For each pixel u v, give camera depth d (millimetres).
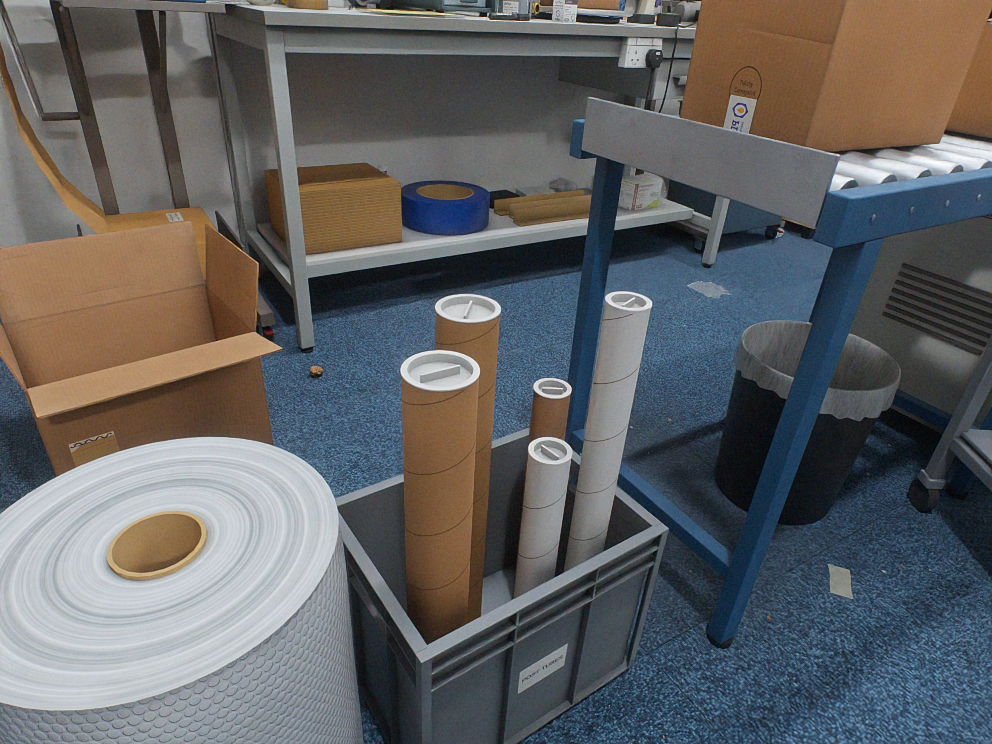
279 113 1581
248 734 544
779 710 1023
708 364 2009
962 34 874
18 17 1774
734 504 1445
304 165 2361
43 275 1334
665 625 1152
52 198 2006
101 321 1437
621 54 2016
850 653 1122
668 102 3128
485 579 1202
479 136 2679
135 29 1920
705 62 940
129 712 473
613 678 1043
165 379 1125
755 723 1002
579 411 1343
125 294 1445
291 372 1830
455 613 800
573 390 1310
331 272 1999
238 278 1382
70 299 1380
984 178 820
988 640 1162
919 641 1152
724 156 805
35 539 594
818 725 1005
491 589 1182
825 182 702
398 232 2156
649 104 2951
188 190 2197
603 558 853
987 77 1029
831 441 1261
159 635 514
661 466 1550
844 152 880
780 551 1326
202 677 489
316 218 1986
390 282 2432
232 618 535
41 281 1335
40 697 464
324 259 2001
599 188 1105
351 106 2352
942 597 1243
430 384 649
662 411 1761
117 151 2038
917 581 1276
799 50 809
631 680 1054
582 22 2023
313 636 577
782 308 2424
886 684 1074
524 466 1119
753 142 766
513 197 2613
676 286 2556
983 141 1069
